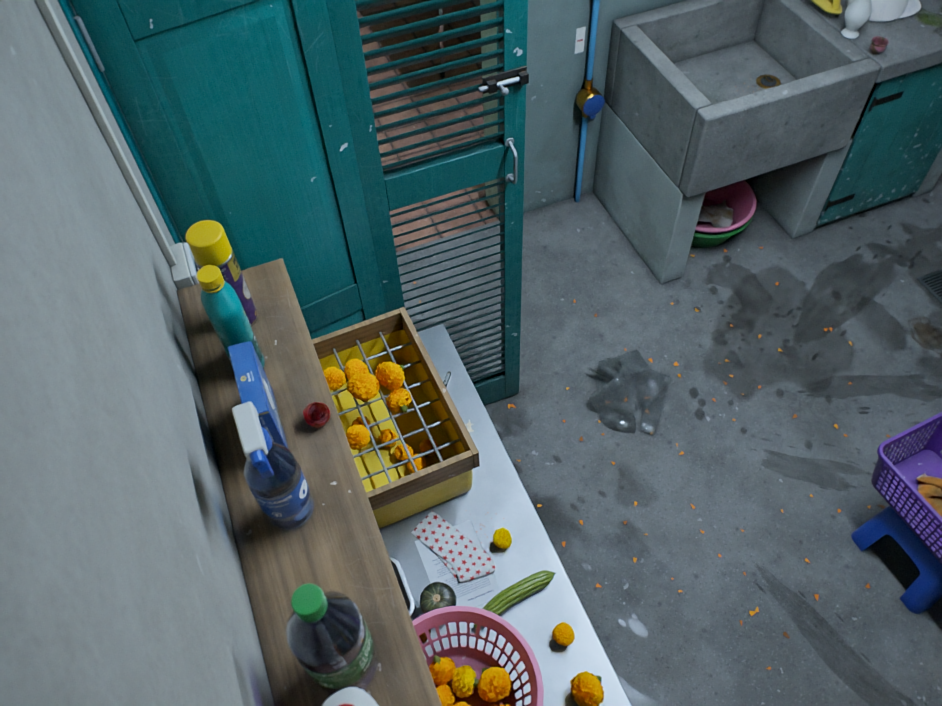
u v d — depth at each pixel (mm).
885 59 2572
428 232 3297
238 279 1231
